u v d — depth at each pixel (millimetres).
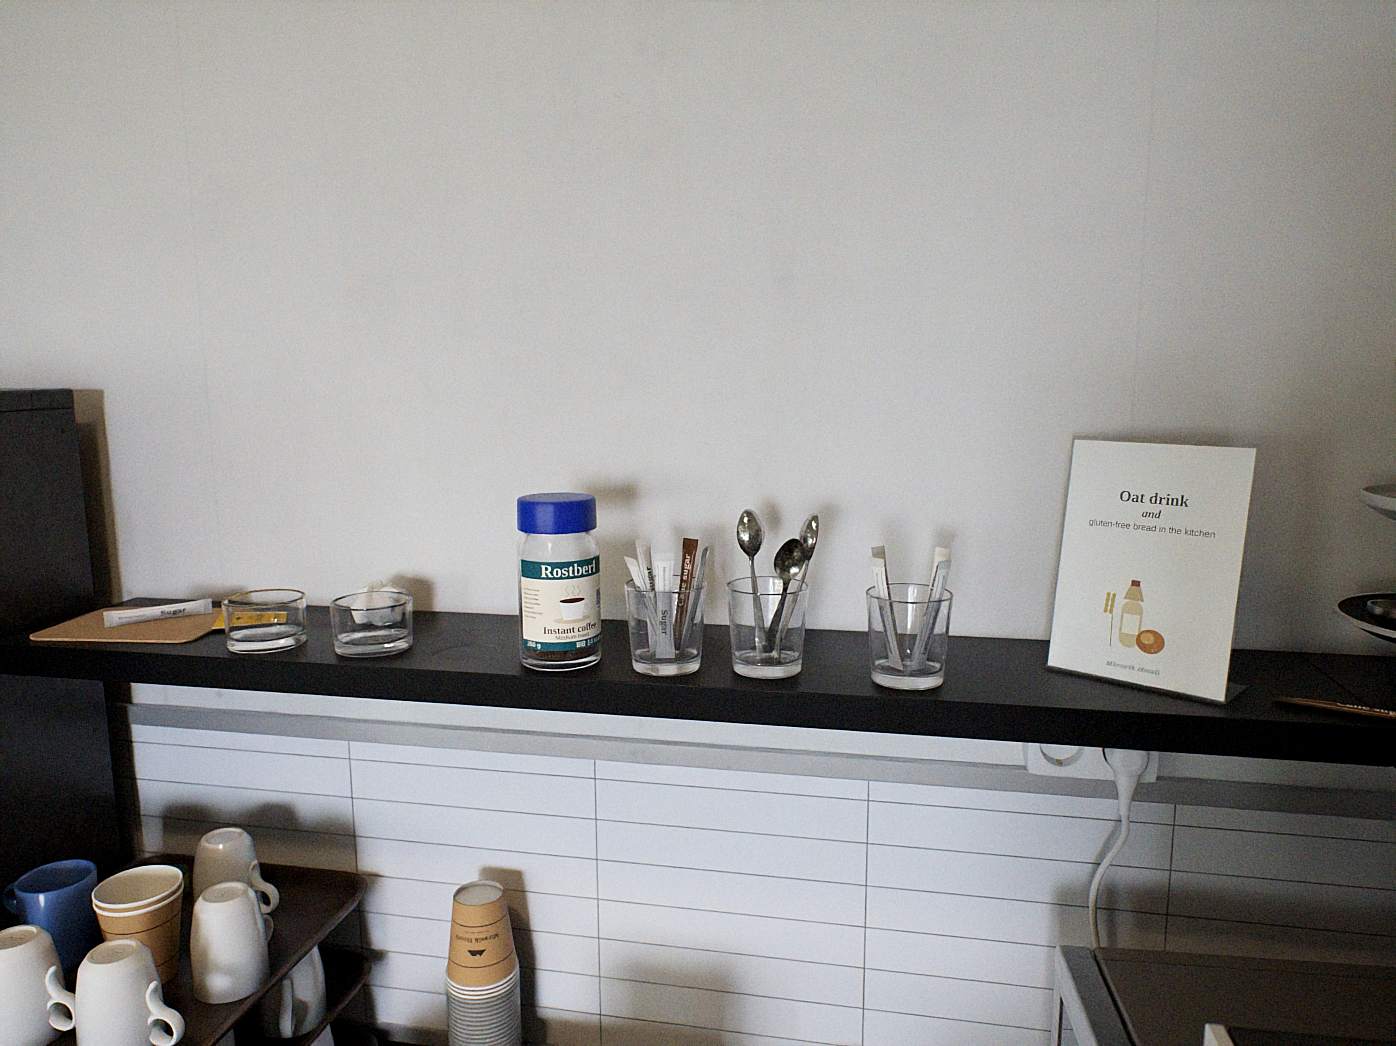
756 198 1005
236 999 984
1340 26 882
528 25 1023
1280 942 1009
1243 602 973
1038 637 1017
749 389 1036
